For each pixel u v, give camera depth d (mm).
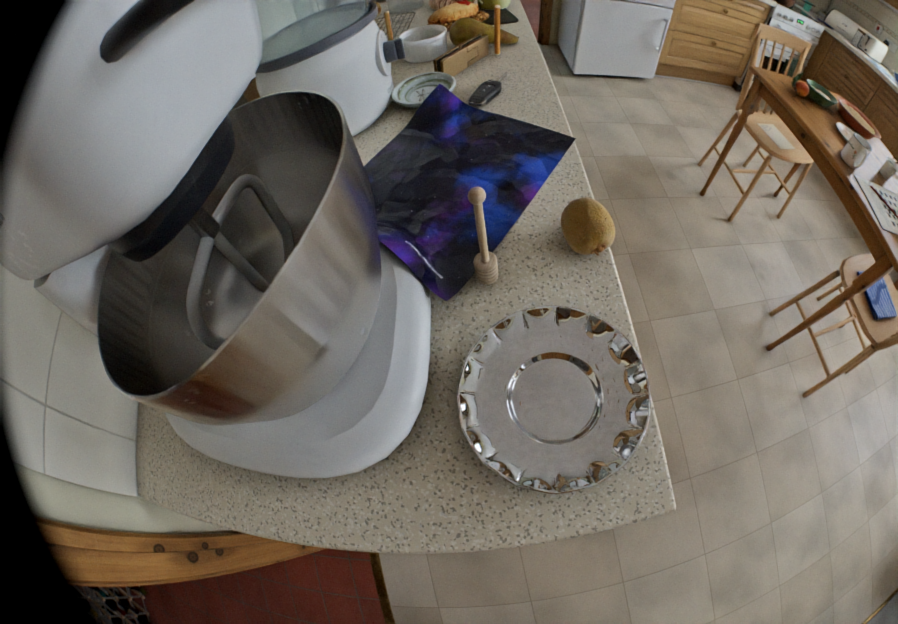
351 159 139
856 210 790
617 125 1902
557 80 2108
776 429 1147
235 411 106
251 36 76
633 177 1695
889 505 943
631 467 253
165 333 137
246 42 75
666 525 972
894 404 1204
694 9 1730
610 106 1999
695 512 995
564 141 422
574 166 401
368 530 207
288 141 193
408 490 229
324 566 772
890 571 754
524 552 908
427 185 370
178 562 151
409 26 582
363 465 214
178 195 77
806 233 1670
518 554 903
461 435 255
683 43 1985
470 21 495
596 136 1829
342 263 136
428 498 228
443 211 354
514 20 630
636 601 833
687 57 2096
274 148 194
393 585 791
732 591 836
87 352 122
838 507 972
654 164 1763
